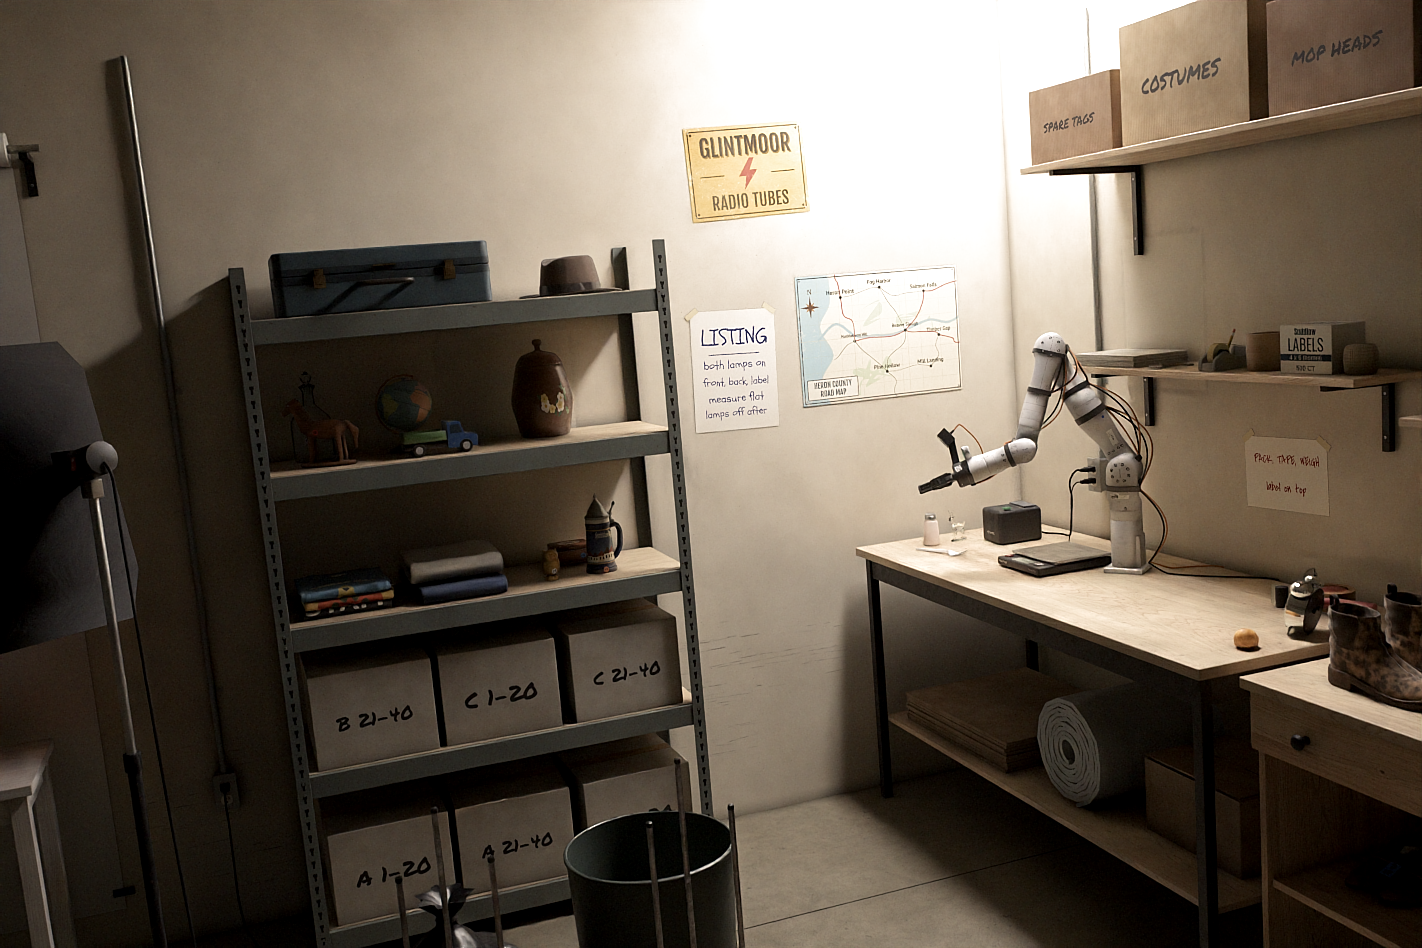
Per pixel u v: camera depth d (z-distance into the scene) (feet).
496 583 12.540
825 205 14.703
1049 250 14.783
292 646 11.848
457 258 12.040
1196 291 12.613
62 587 9.568
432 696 12.434
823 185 14.670
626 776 13.168
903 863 13.591
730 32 14.122
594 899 9.331
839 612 15.300
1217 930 10.101
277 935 13.129
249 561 13.029
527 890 12.855
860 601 15.377
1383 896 9.277
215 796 13.002
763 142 14.374
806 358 14.813
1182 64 10.921
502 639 12.856
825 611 15.237
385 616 12.111
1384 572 10.907
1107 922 12.046
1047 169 12.745
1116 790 12.011
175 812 13.043
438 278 12.004
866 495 15.258
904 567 13.940
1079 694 12.355
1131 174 13.196
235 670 13.093
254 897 13.389
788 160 14.494
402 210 13.170
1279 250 11.555
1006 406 15.765
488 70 13.309
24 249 12.062
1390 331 10.550
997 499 15.859
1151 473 13.584
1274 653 9.908
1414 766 8.293
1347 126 10.611
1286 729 9.317
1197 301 12.618
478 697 12.583
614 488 14.221
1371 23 9.122
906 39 14.823
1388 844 10.172
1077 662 15.269
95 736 12.704
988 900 12.649
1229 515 12.568
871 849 13.985
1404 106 9.319
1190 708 12.241
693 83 14.043
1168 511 13.405
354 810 12.810
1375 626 8.989
